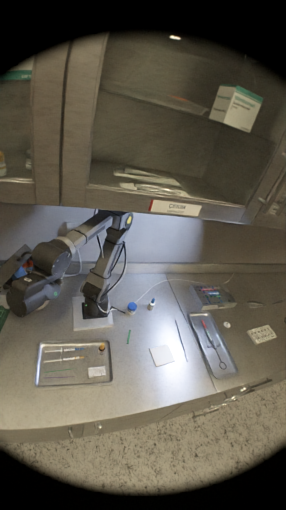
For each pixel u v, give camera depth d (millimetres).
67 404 552
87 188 390
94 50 245
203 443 1229
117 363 682
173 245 997
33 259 390
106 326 771
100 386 613
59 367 625
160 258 1038
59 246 409
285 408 1498
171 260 1067
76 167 359
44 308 775
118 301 883
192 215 493
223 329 894
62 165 350
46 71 249
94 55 250
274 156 431
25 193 366
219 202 490
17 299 364
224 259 1167
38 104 278
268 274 1329
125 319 822
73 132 319
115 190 408
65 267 422
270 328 936
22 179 351
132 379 652
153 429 1251
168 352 747
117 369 666
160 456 1131
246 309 1024
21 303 363
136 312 861
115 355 701
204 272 1169
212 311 962
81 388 595
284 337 931
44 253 384
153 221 874
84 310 777
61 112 295
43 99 275
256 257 1230
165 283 1037
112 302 872
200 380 695
